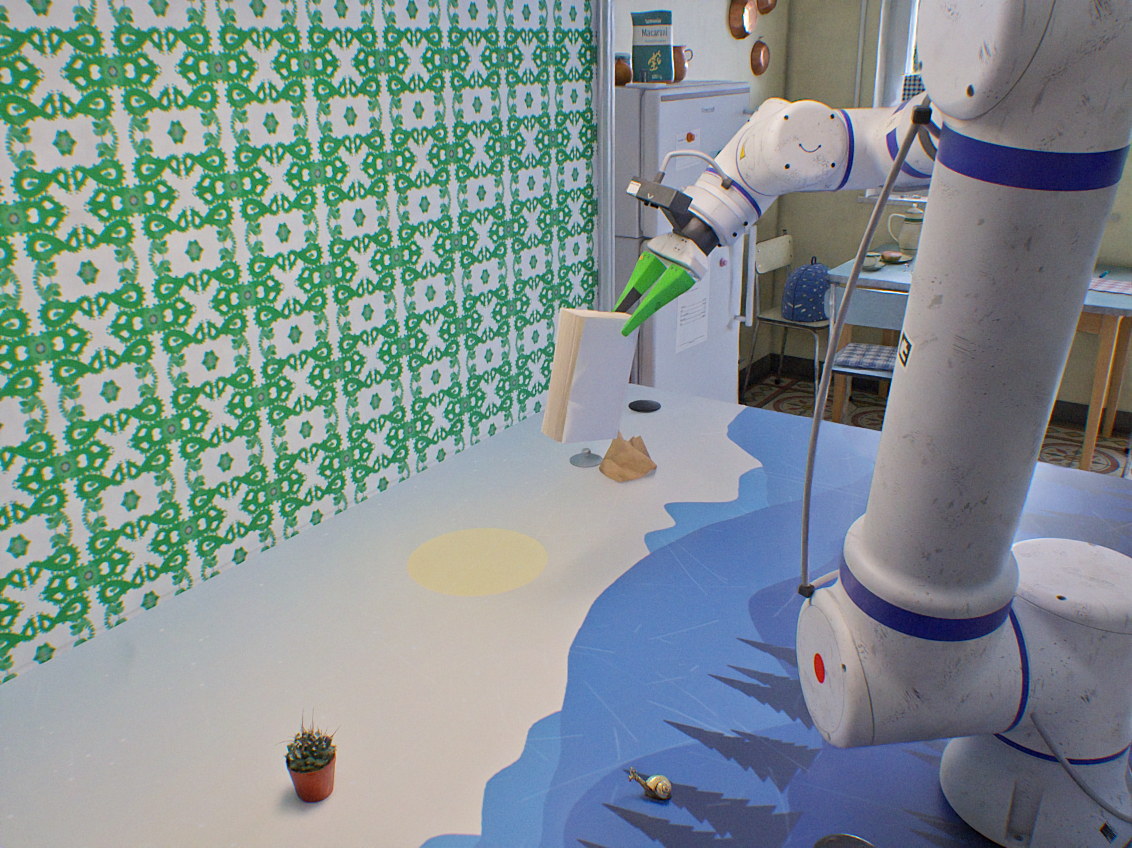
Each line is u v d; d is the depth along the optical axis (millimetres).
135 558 1457
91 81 1269
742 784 1117
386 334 1811
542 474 1941
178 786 1128
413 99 1756
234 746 1193
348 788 1122
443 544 1674
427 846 1038
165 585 1509
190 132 1402
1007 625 939
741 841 1036
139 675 1333
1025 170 682
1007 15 620
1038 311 731
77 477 1356
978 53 651
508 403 2168
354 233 1699
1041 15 619
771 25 4687
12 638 1320
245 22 1442
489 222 1997
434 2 1754
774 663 1334
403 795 1110
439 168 1845
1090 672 939
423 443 1955
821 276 4641
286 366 1629
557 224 2196
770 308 5316
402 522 1755
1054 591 950
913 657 899
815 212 5046
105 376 1363
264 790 1121
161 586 1504
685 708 1247
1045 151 672
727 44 4366
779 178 1198
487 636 1409
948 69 691
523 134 2036
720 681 1299
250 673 1334
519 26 1961
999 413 776
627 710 1246
